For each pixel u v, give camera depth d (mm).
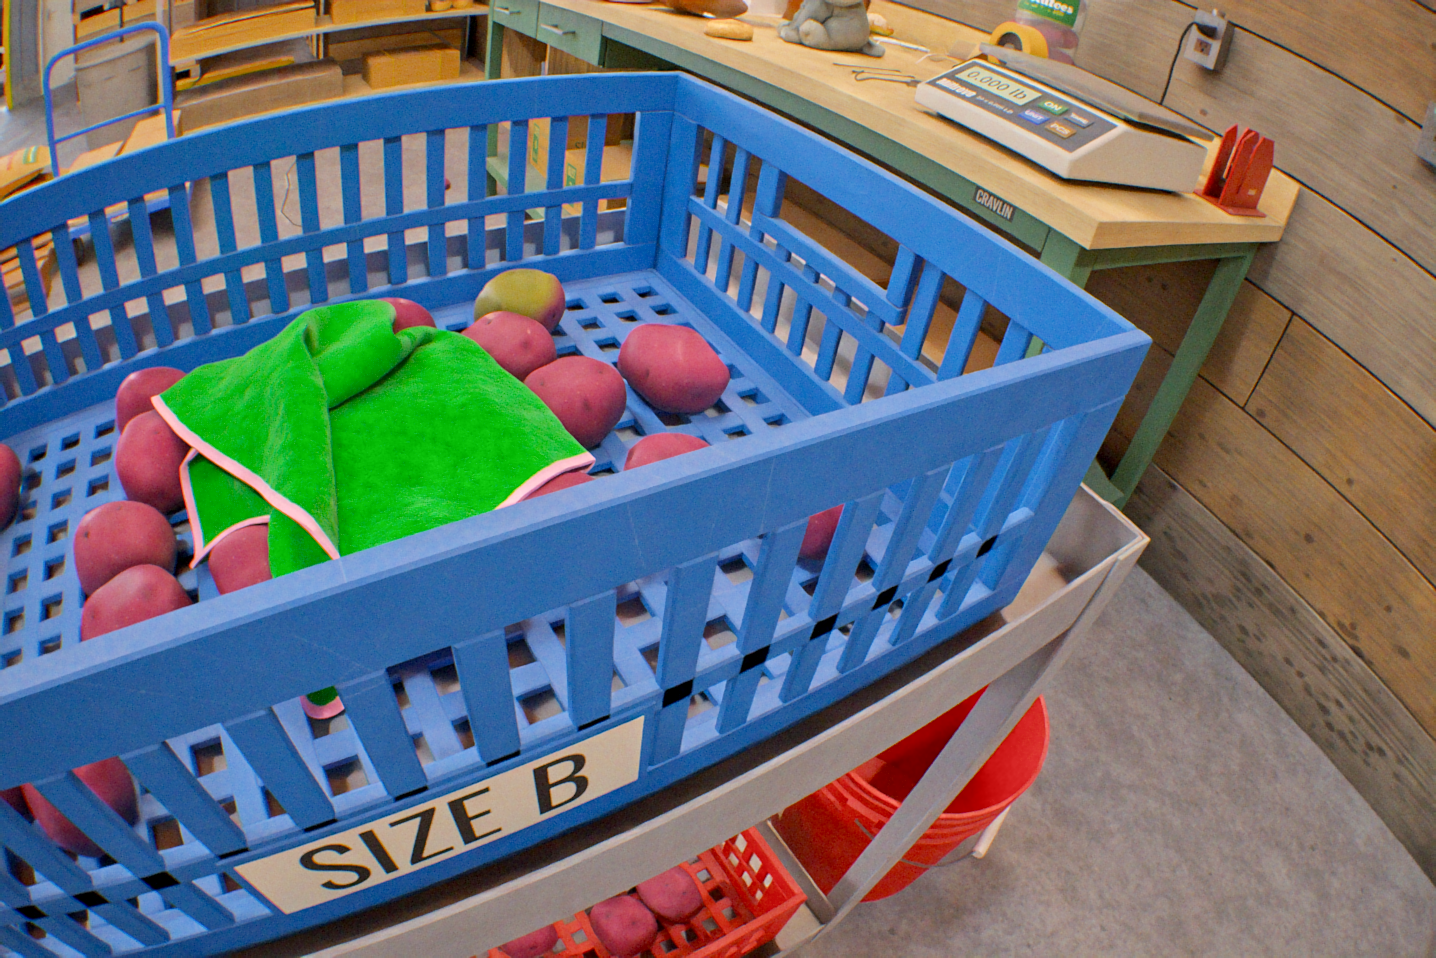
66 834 170
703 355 448
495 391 370
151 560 276
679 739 262
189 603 269
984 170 848
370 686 154
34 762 100
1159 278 1439
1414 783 1083
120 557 262
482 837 227
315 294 454
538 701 319
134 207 330
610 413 411
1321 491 1234
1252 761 1274
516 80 439
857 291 421
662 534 180
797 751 262
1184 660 1468
